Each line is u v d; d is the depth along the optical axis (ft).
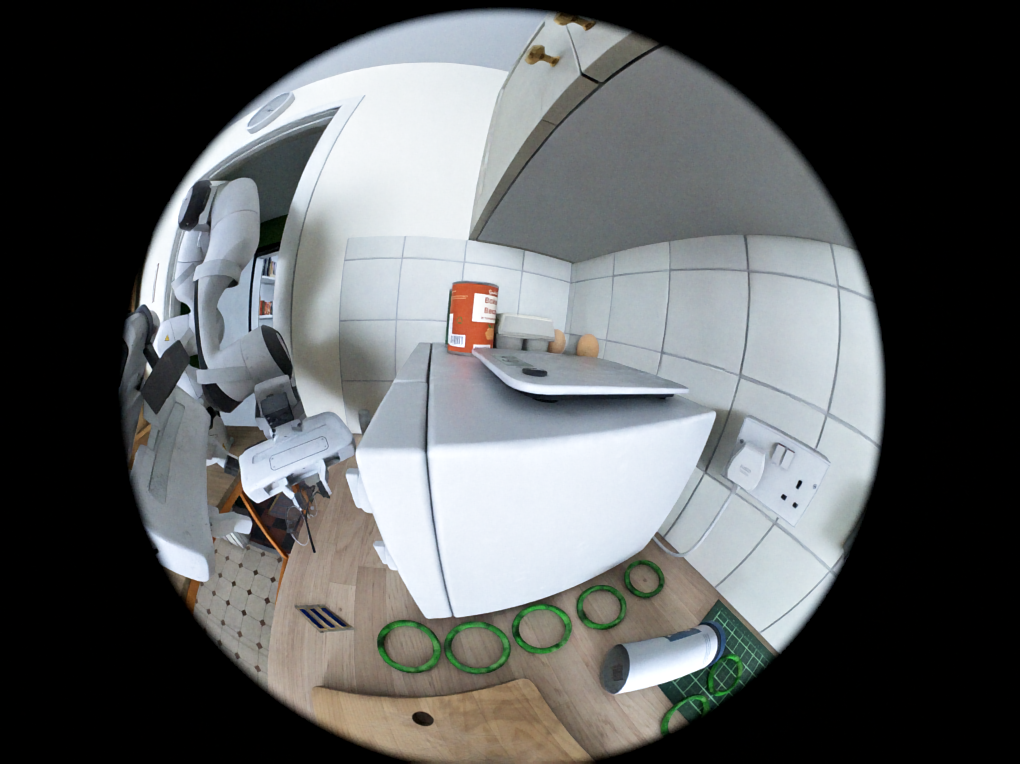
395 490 0.278
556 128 0.333
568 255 1.618
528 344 1.211
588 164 0.481
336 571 0.562
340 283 1.319
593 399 0.559
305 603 0.335
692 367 0.855
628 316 1.274
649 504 0.561
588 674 0.263
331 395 1.561
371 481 0.262
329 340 1.429
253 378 0.622
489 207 0.963
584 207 0.817
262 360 0.643
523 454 0.317
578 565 0.556
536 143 0.421
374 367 1.607
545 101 0.242
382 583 0.599
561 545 0.456
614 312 1.396
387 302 1.486
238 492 0.686
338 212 1.081
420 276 1.500
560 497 0.379
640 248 1.069
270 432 0.686
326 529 0.753
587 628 0.475
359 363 1.555
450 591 0.414
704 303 0.738
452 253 1.511
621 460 0.405
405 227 1.337
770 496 0.319
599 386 0.454
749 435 0.474
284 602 0.273
